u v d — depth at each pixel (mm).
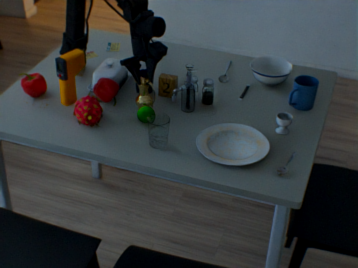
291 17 3646
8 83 3560
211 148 1750
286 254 2441
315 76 2150
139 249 1827
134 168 1700
